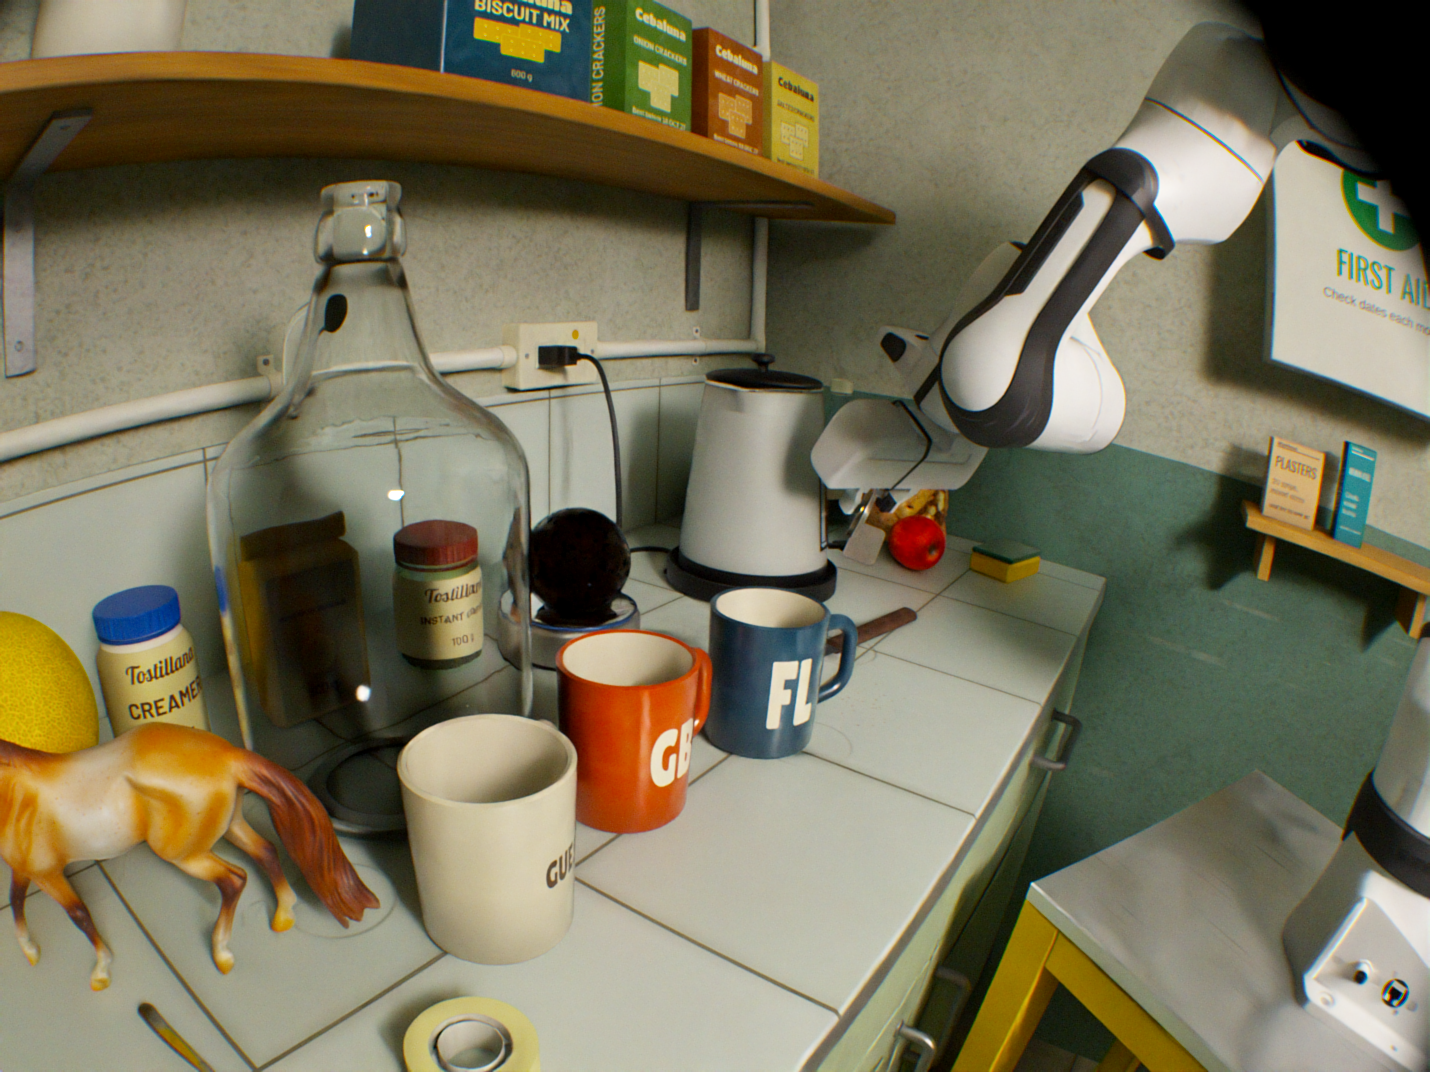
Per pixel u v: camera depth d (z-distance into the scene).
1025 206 0.863
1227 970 0.419
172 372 0.550
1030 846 1.158
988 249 0.922
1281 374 0.711
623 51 0.609
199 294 0.544
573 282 0.858
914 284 1.010
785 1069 0.318
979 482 1.052
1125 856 0.549
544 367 0.829
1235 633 0.860
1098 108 0.733
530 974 0.371
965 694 0.646
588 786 0.464
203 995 0.337
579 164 0.694
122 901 0.388
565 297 0.857
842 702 0.630
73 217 0.434
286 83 0.343
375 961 0.372
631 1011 0.351
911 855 0.455
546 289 0.831
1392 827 0.333
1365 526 0.685
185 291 0.533
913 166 0.938
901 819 0.488
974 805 0.500
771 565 0.794
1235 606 0.851
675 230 0.961
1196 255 0.734
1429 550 0.618
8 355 0.429
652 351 0.967
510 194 0.748
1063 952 0.501
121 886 0.400
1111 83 0.703
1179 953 0.444
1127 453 0.897
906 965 0.514
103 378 0.505
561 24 0.492
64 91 0.253
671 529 1.058
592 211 0.843
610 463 0.982
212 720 0.580
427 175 0.666
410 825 0.356
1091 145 0.765
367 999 0.349
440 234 0.703
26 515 0.478
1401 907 0.319
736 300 1.109
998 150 0.852
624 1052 0.329
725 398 0.761
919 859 0.451
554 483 0.918
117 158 0.419
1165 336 0.806
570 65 0.515
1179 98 0.347
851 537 0.795
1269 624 0.821
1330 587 0.744
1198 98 0.334
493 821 0.335
